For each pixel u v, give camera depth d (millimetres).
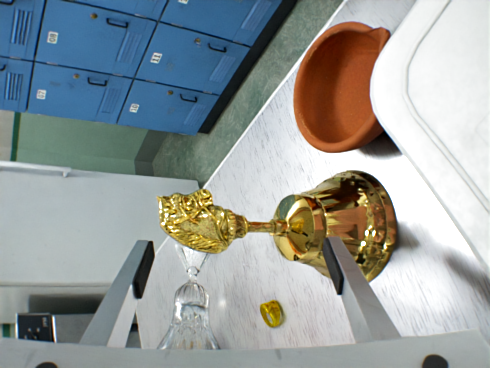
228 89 1850
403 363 80
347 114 248
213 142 2027
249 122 1749
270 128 329
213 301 388
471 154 118
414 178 208
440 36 130
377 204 217
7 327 1710
